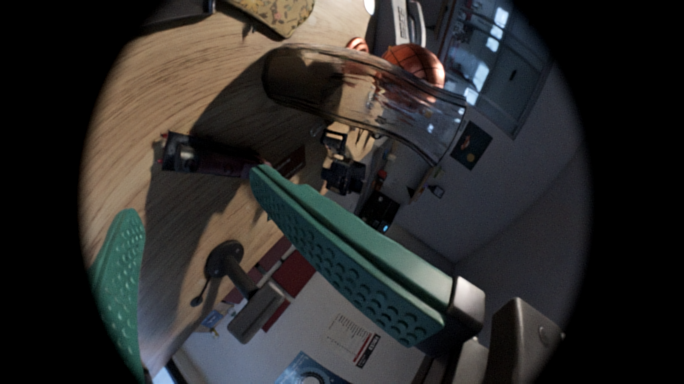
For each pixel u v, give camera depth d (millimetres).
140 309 74
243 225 240
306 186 60
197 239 160
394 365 1146
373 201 1991
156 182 85
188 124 95
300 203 50
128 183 56
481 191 1239
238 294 1185
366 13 171
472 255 1648
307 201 51
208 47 67
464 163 1236
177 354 649
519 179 860
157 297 106
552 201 531
